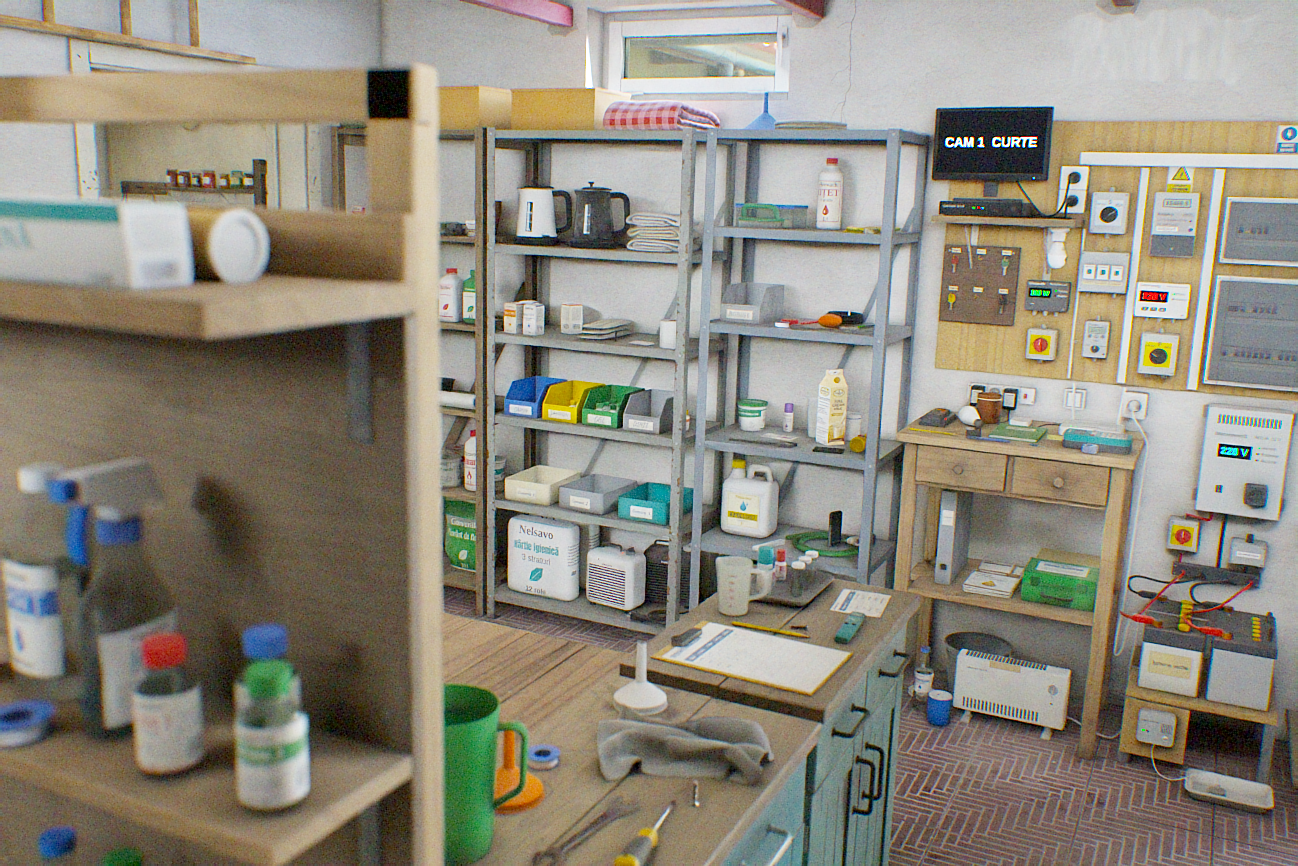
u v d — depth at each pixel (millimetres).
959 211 3778
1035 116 3713
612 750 1793
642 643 1996
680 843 1588
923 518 4276
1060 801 3424
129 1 3763
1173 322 3760
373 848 968
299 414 924
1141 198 3742
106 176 9218
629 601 4501
